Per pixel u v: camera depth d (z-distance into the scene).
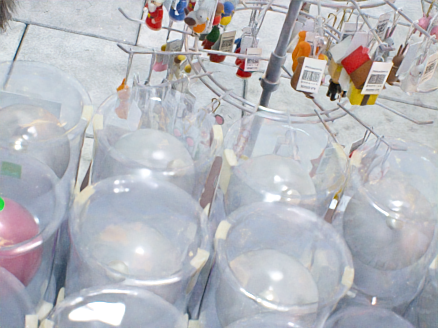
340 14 2.783
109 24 2.503
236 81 2.444
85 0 2.558
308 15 1.080
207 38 1.144
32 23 2.441
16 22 2.424
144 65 2.409
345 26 0.847
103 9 2.546
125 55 2.422
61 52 2.375
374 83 0.816
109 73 2.356
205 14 0.813
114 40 2.464
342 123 2.414
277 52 0.997
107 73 2.355
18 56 2.328
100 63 2.377
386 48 0.793
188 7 0.892
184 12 0.879
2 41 2.356
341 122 2.416
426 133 2.461
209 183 1.294
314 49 0.794
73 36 2.433
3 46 2.343
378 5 0.854
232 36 1.116
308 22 0.822
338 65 0.857
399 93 2.563
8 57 2.317
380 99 2.524
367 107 2.486
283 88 2.466
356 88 0.819
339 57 0.850
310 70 0.801
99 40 2.444
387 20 0.871
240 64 1.166
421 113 2.519
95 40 2.440
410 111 2.514
